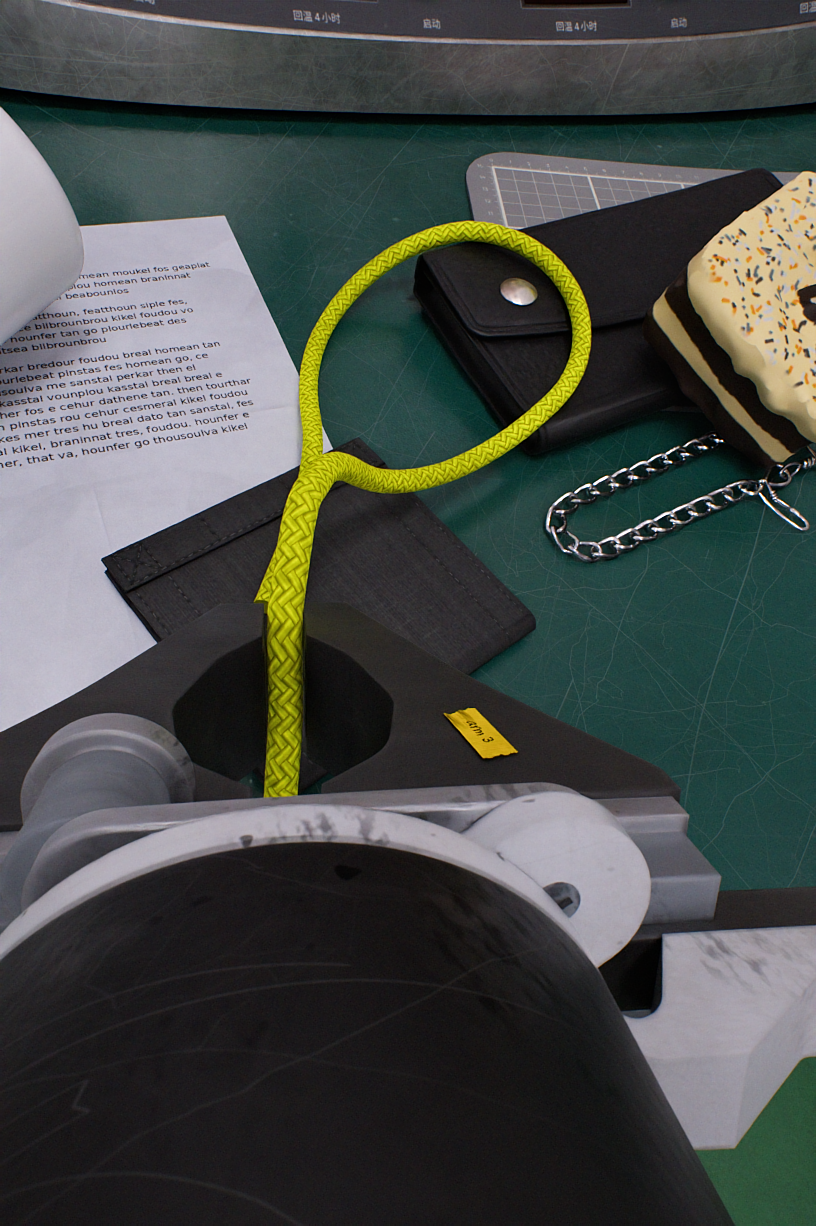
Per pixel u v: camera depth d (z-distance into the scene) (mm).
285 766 156
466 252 315
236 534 246
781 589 276
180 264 326
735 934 80
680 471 301
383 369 310
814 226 277
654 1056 65
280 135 388
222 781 90
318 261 340
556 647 251
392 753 97
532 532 275
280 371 301
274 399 293
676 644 258
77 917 51
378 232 357
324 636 139
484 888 55
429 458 288
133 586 231
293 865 51
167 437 275
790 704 251
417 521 259
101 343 295
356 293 317
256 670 139
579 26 399
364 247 350
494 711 110
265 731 147
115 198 343
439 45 383
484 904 52
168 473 267
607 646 254
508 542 272
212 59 366
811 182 281
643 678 249
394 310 330
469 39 385
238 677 134
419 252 321
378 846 54
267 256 337
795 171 433
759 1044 68
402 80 390
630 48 407
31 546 244
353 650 132
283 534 156
